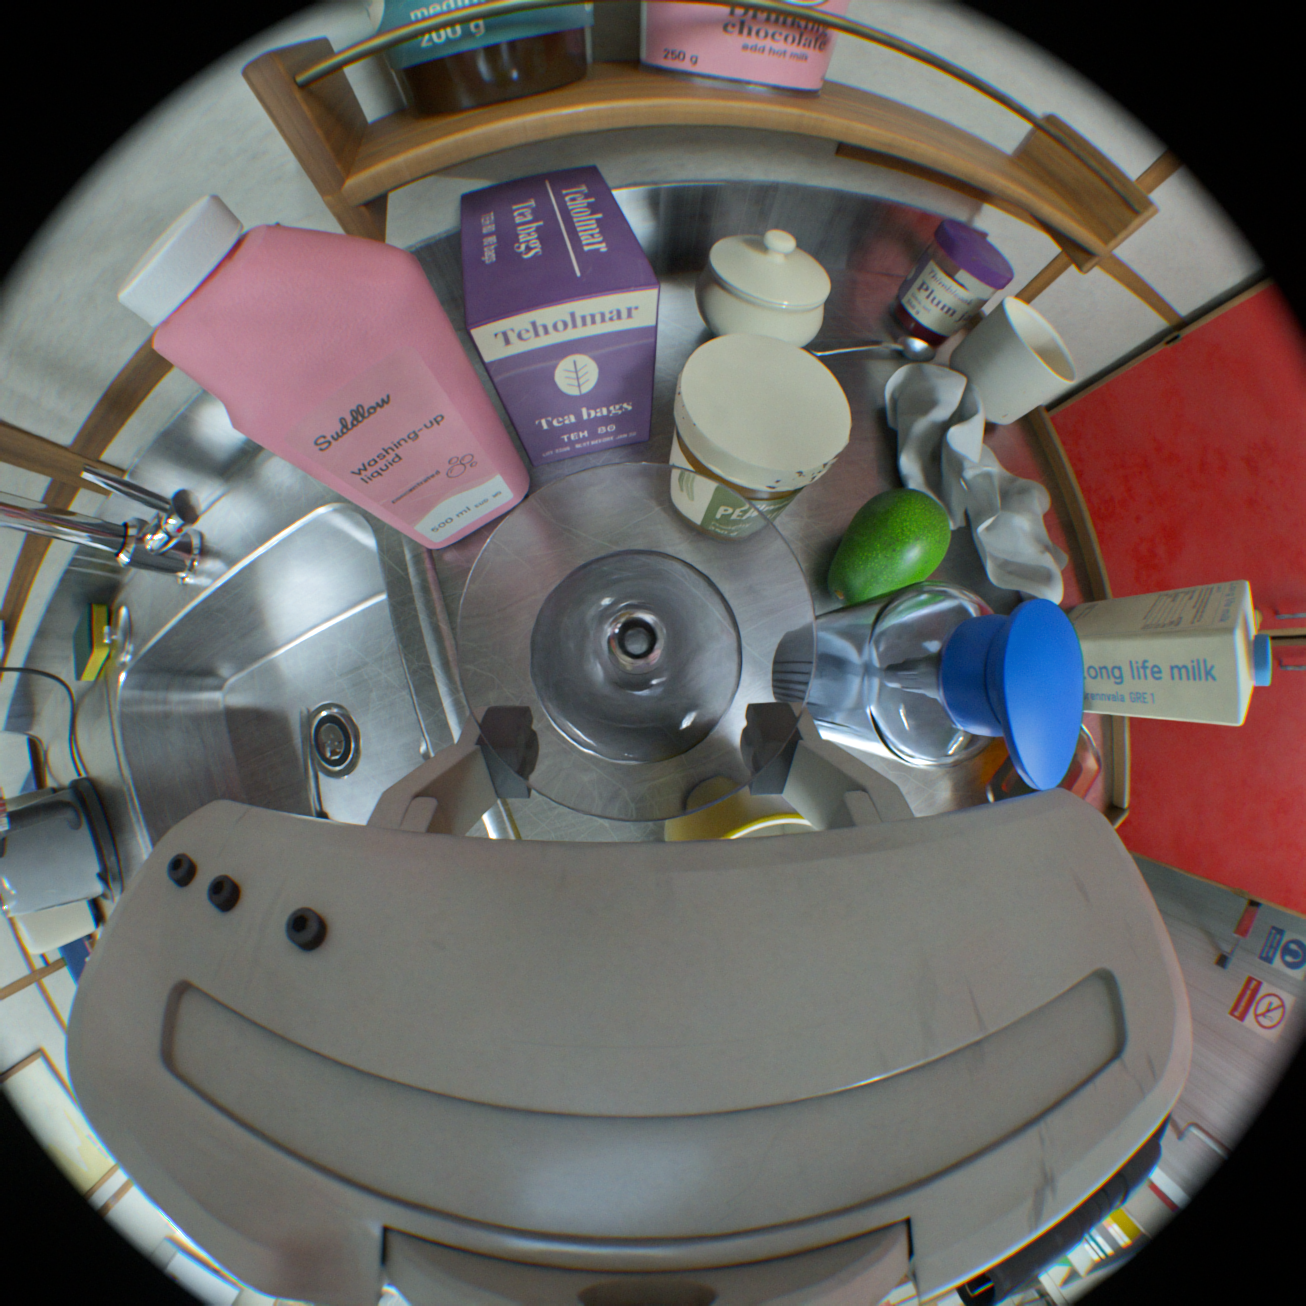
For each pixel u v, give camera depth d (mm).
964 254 132
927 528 182
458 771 85
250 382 65
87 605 196
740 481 150
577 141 106
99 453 109
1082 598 244
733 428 135
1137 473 373
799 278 164
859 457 240
